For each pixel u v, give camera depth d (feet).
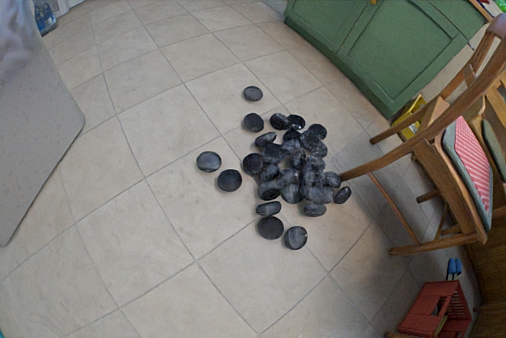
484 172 1.459
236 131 2.727
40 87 1.145
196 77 2.968
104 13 3.318
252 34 3.806
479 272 2.595
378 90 3.402
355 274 2.269
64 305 1.218
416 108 3.895
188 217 2.133
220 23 3.772
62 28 2.861
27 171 1.290
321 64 3.888
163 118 2.549
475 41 2.032
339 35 3.389
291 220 2.399
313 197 2.211
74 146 2.047
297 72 3.562
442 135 1.503
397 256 2.505
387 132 2.910
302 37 4.217
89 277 1.515
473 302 2.383
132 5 3.611
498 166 1.848
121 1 3.651
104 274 1.597
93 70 2.587
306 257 2.245
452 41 1.819
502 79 1.798
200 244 2.045
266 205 2.144
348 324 1.951
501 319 1.304
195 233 2.081
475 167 1.396
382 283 2.279
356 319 1.995
